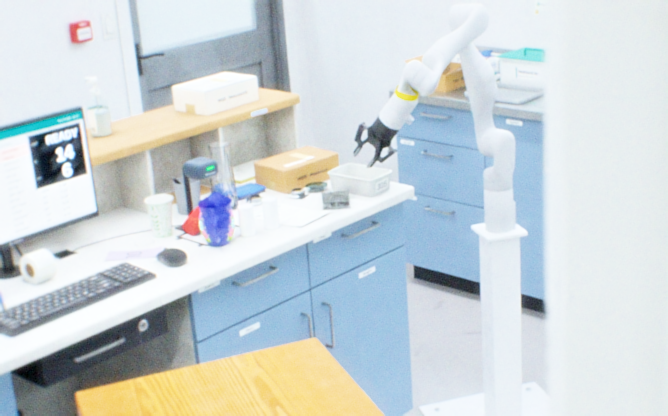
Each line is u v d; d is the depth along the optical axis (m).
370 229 3.455
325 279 3.395
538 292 4.669
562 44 0.399
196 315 3.024
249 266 3.085
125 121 3.586
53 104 4.865
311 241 3.317
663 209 0.385
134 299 2.838
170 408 2.118
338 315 3.472
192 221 3.233
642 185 0.388
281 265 3.239
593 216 0.405
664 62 0.369
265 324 3.233
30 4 4.694
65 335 2.666
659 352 0.403
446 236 4.915
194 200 3.421
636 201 0.391
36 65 4.767
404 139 4.909
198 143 3.668
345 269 3.457
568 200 0.410
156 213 3.219
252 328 3.195
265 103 3.715
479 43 5.221
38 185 2.993
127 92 5.142
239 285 3.087
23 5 4.670
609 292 0.410
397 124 3.241
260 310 3.207
